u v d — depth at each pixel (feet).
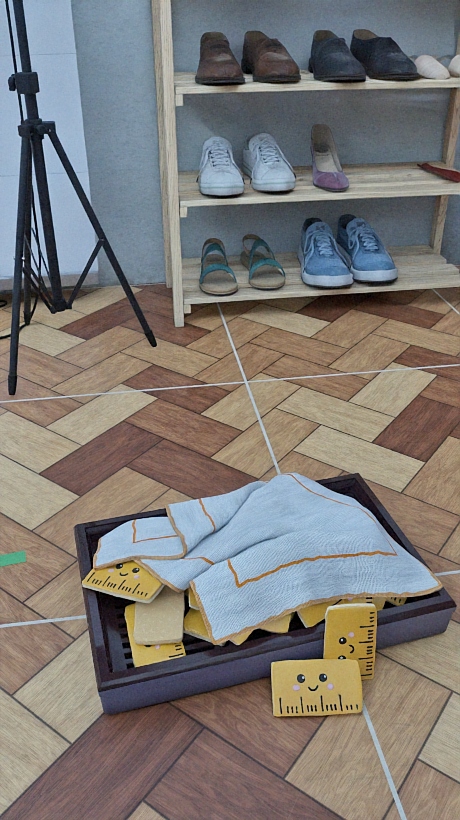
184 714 2.574
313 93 5.644
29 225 4.842
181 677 2.540
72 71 4.921
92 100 5.430
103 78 5.359
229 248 6.229
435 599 2.777
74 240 5.552
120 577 2.829
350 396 4.543
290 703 2.558
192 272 5.865
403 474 3.820
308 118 5.742
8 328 5.495
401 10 5.411
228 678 2.623
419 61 5.016
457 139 6.012
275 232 6.214
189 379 4.758
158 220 6.004
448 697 2.621
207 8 5.212
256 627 2.600
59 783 2.349
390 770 2.378
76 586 3.132
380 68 4.812
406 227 6.371
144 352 5.111
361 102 5.735
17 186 5.271
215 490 3.717
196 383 4.709
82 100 5.419
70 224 5.481
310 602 2.637
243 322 5.544
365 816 2.244
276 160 5.213
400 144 5.964
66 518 3.532
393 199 6.213
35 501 3.651
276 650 2.607
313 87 4.701
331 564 2.747
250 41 5.036
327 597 2.709
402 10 5.412
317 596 2.679
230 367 4.900
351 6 5.346
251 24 5.313
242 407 4.438
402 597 2.834
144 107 5.513
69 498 3.670
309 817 2.244
